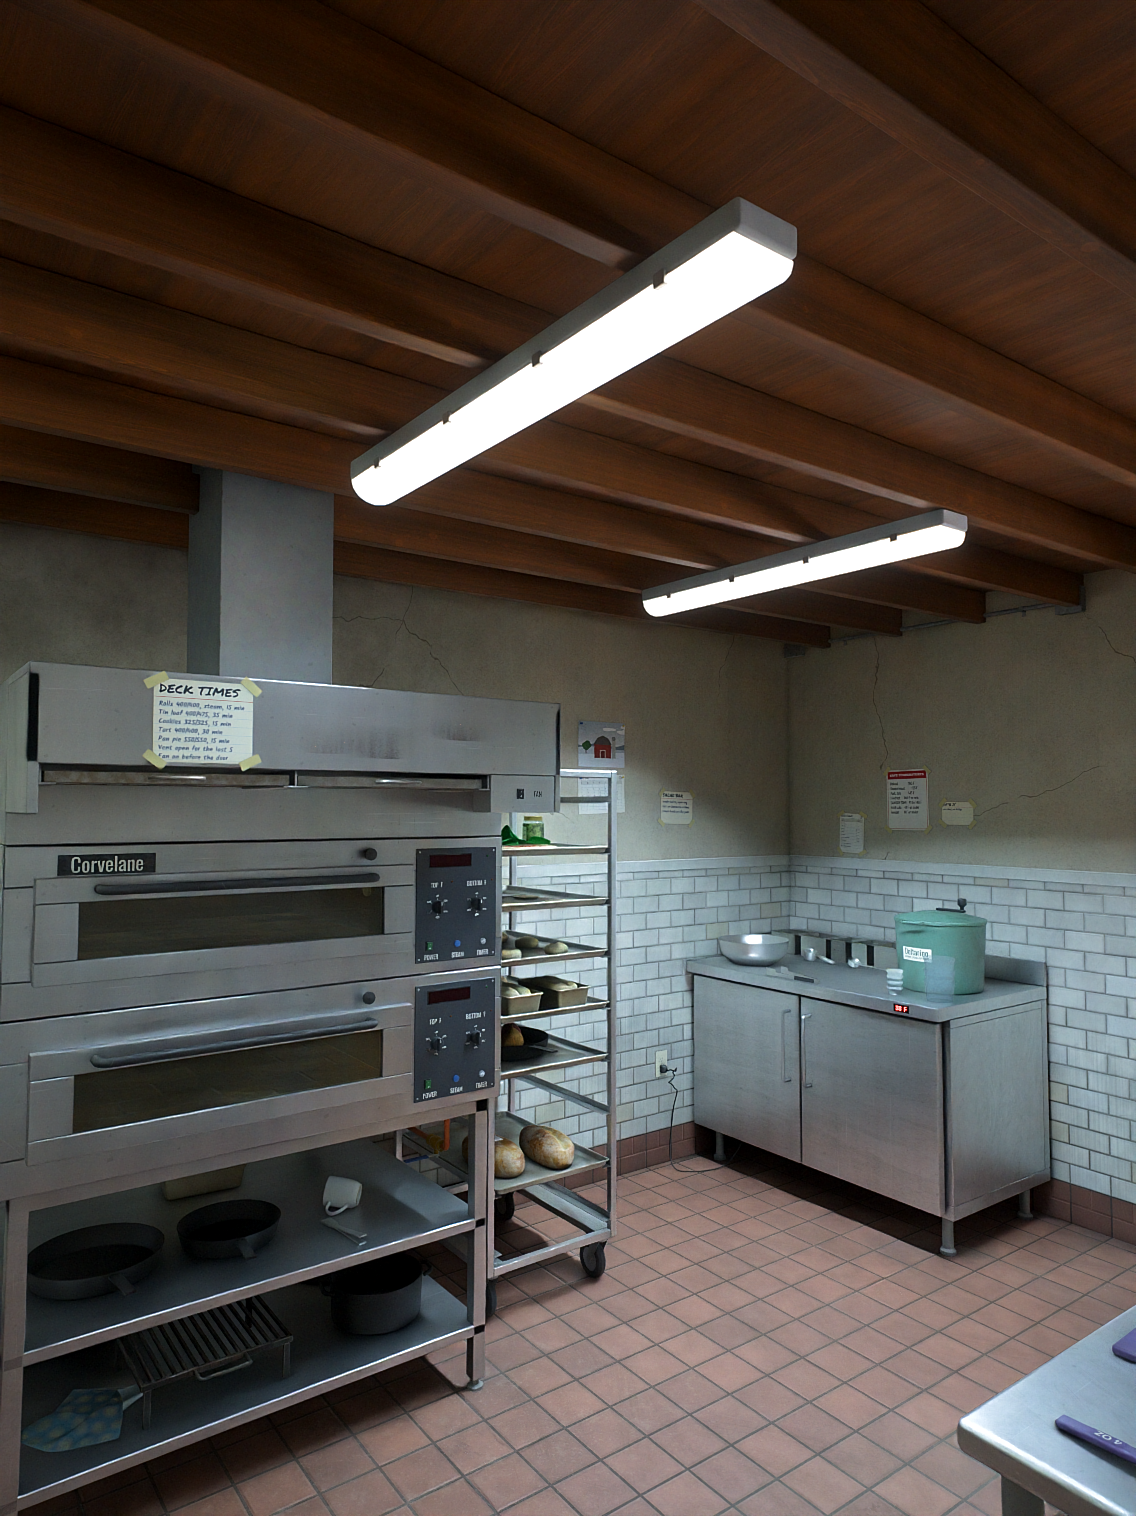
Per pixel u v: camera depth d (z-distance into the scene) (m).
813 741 4.913
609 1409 2.641
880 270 1.680
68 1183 2.114
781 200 1.487
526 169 1.291
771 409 2.178
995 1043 3.678
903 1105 3.598
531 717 2.521
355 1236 2.609
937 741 4.353
